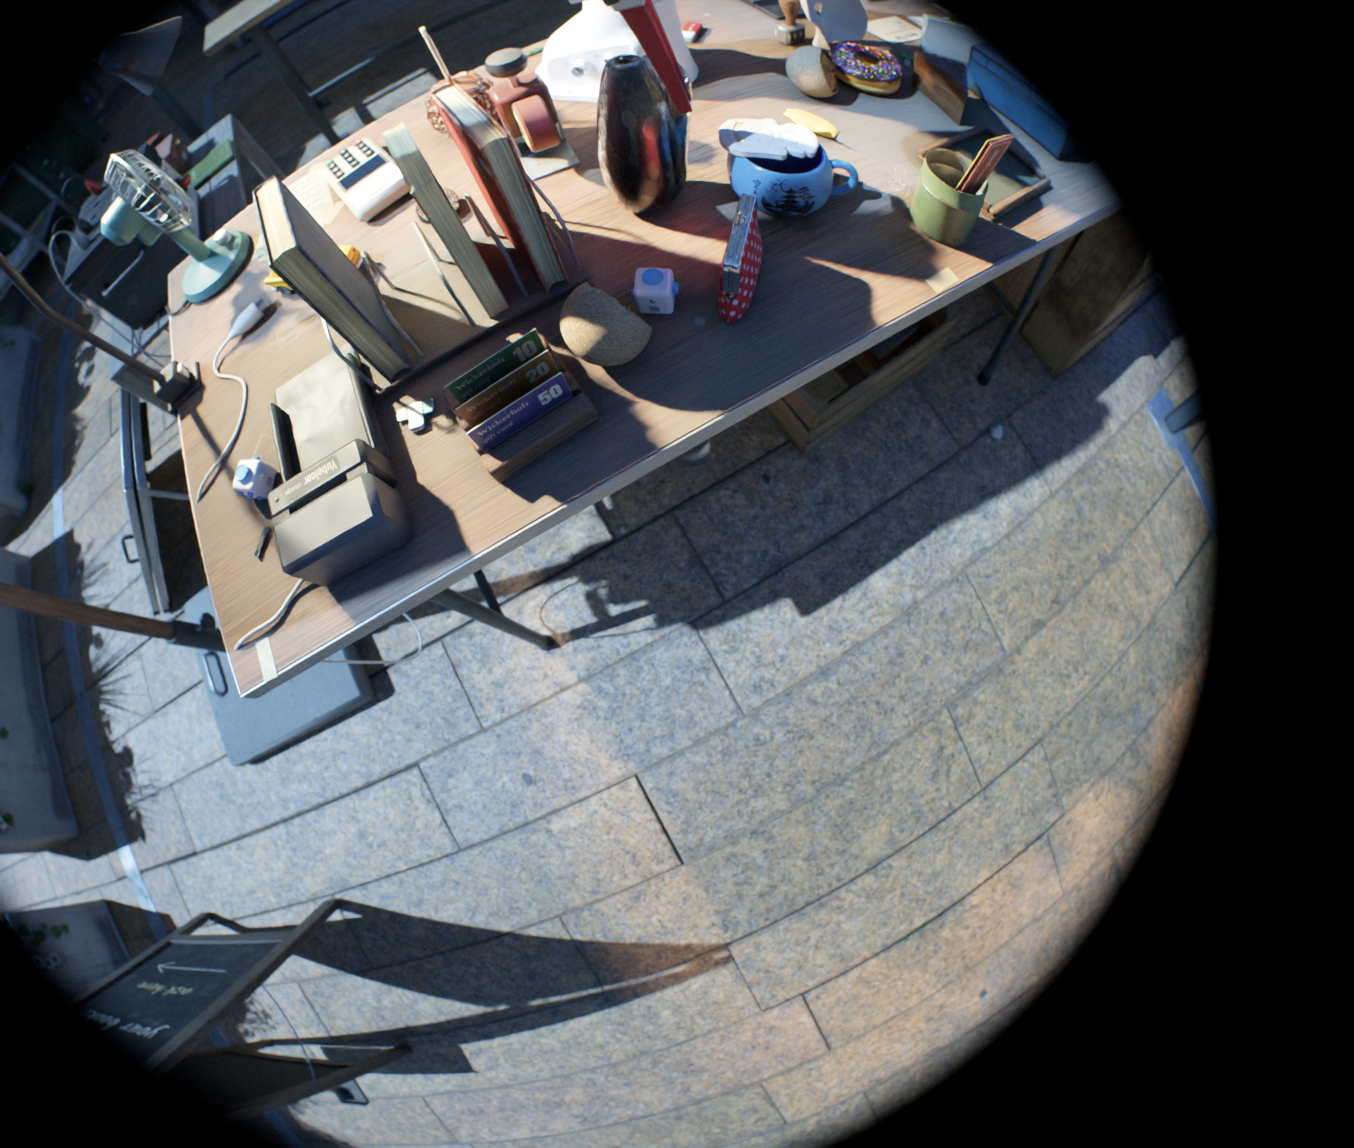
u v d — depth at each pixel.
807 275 0.483
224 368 0.639
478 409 0.478
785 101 0.542
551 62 0.575
